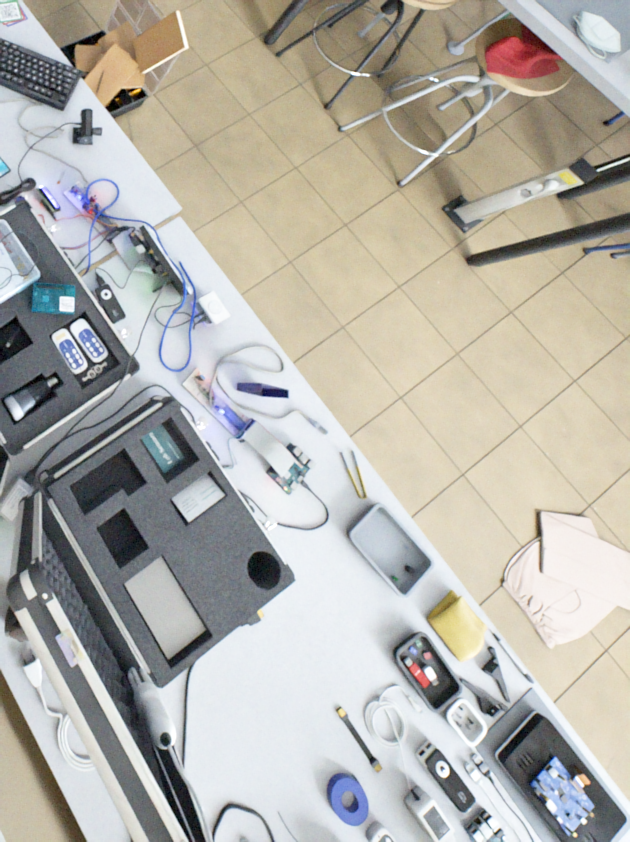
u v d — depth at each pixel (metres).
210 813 0.781
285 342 1.745
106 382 0.891
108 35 1.913
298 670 0.839
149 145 1.978
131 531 0.853
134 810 0.457
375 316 1.777
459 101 2.059
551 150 1.993
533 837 0.776
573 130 2.023
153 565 0.796
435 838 0.753
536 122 2.032
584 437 1.660
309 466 0.918
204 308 0.980
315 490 0.925
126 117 2.016
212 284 1.044
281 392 0.913
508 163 1.973
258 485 0.926
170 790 0.590
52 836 0.751
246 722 0.817
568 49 1.247
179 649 0.761
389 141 1.997
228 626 0.765
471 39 2.157
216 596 0.777
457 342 1.752
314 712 0.822
